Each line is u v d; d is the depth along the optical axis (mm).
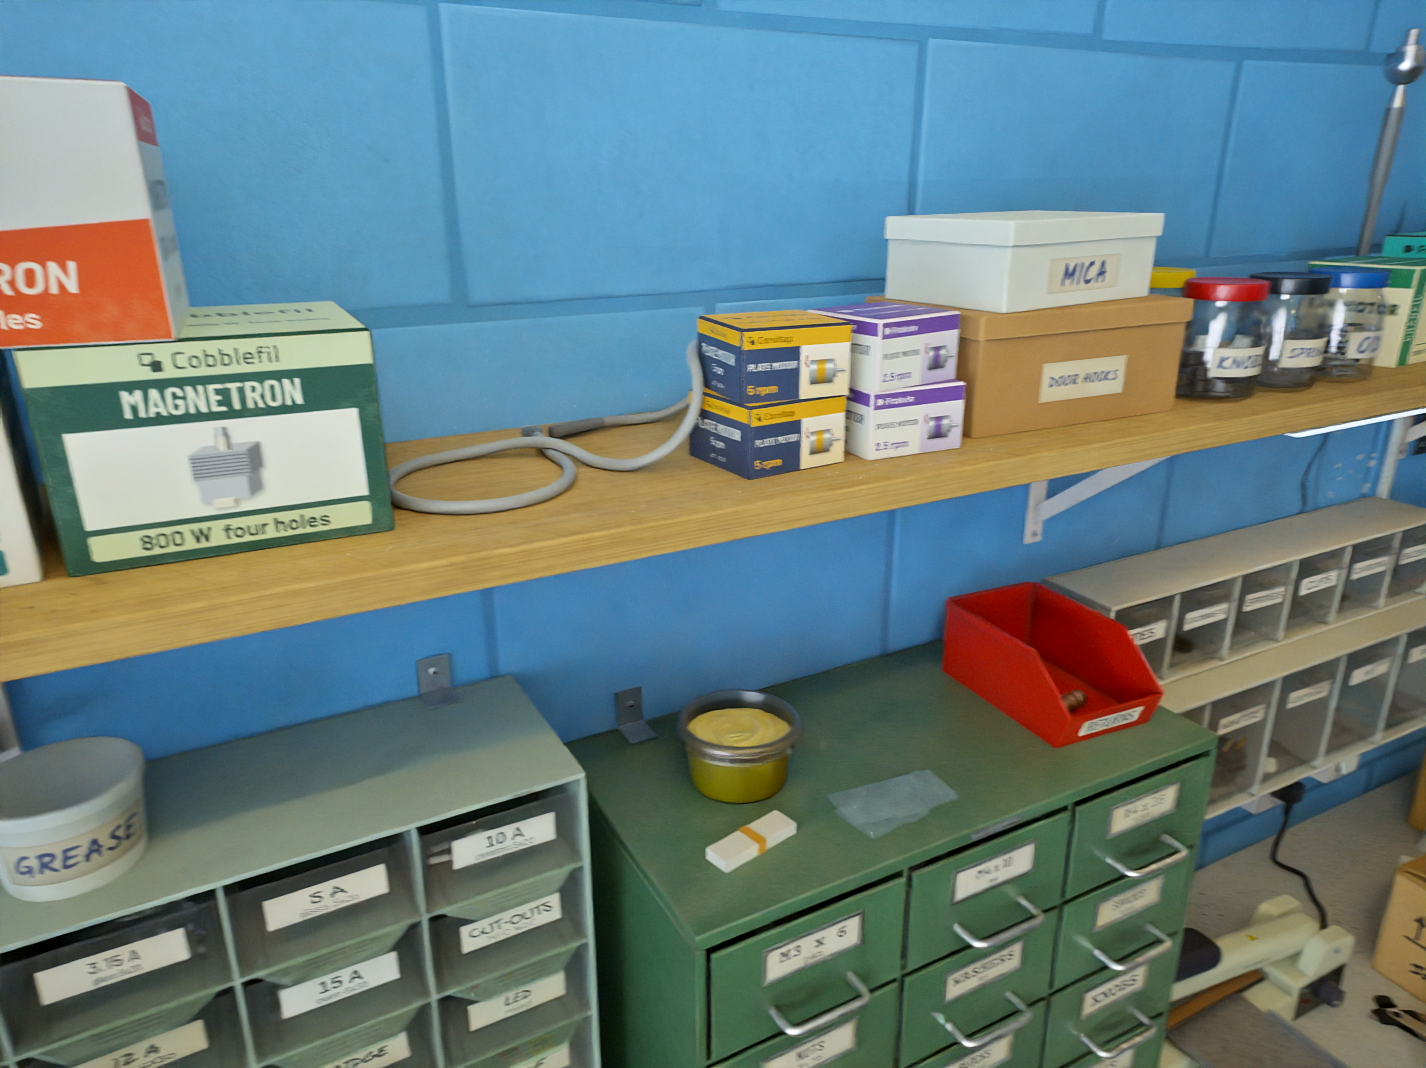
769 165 782
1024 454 664
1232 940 1132
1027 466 663
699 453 653
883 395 639
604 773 802
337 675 738
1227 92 1001
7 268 421
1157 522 1157
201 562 484
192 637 441
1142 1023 970
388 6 627
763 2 742
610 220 733
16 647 410
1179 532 1182
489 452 656
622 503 568
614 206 732
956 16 825
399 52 637
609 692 860
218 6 586
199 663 688
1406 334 934
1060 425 735
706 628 889
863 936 705
